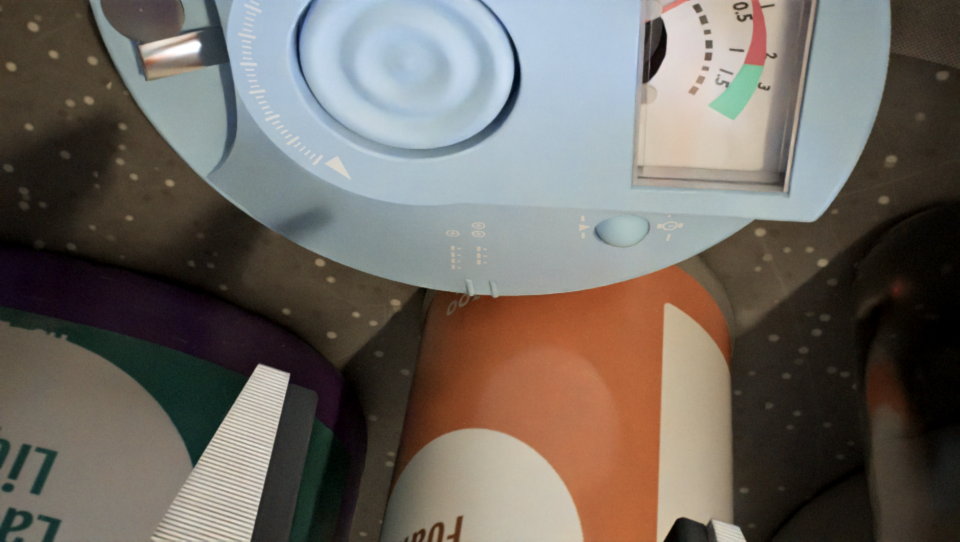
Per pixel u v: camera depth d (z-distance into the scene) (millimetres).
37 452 238
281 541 68
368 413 299
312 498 260
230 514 67
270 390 79
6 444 238
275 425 76
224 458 71
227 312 273
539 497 206
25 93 250
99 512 233
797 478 296
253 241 268
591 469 210
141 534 233
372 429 302
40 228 273
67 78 246
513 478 210
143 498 238
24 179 264
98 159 258
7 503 230
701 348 241
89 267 271
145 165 258
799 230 249
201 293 276
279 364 271
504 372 227
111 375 253
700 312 247
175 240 270
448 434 223
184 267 275
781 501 302
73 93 248
